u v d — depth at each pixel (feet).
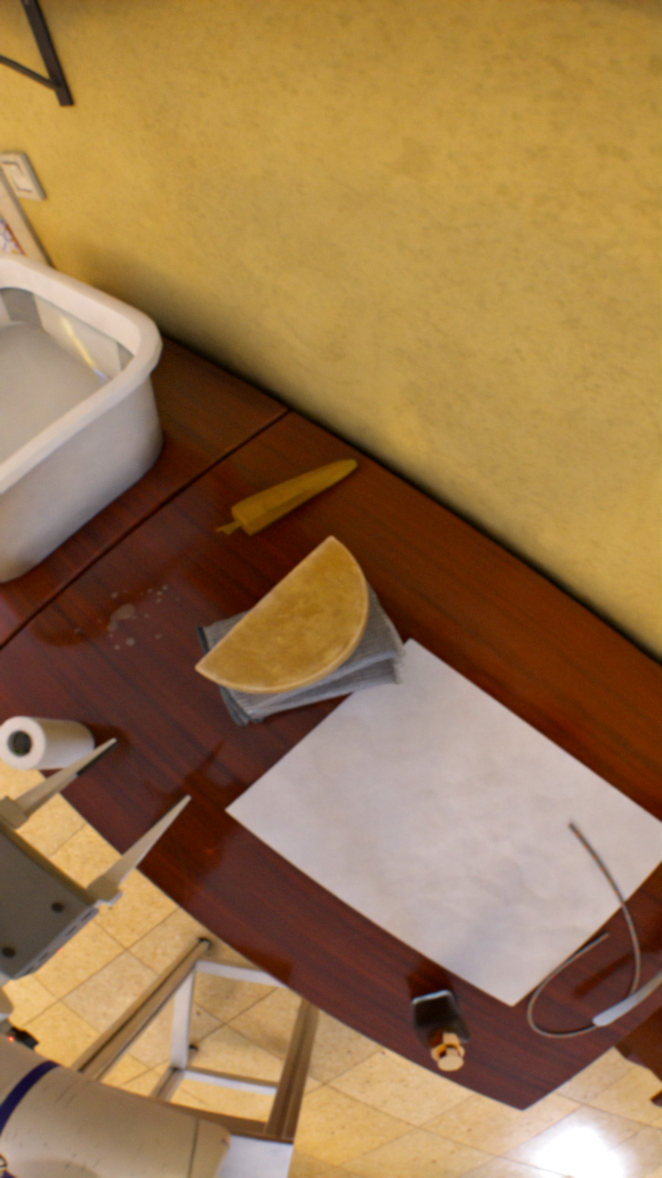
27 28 0.444
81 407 1.071
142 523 1.542
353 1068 3.167
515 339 0.851
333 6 0.326
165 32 0.443
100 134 0.857
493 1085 0.989
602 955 1.123
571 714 1.337
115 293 1.809
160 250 1.301
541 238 0.620
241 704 1.196
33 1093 0.516
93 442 1.230
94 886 0.718
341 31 0.377
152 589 1.450
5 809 0.742
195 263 1.265
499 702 1.349
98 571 1.469
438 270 0.810
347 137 0.610
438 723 1.332
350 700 1.351
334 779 1.289
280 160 0.734
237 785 1.286
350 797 1.275
